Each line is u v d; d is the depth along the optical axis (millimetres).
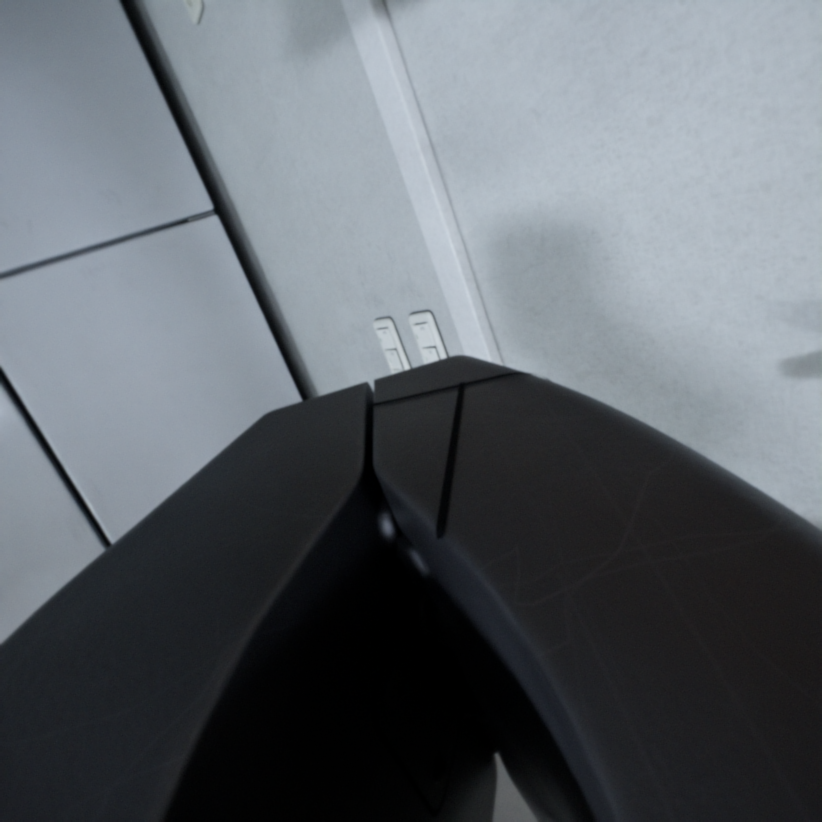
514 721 51
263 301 1607
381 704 51
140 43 1437
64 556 1293
